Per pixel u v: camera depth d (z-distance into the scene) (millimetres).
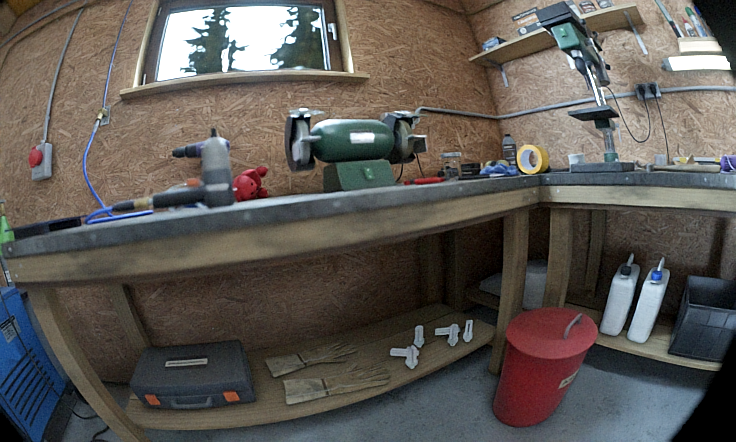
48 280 283
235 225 440
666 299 543
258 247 462
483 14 1336
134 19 729
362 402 861
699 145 338
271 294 1079
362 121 820
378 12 1203
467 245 1474
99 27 645
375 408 815
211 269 440
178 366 662
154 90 814
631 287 535
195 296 958
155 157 877
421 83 1313
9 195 515
